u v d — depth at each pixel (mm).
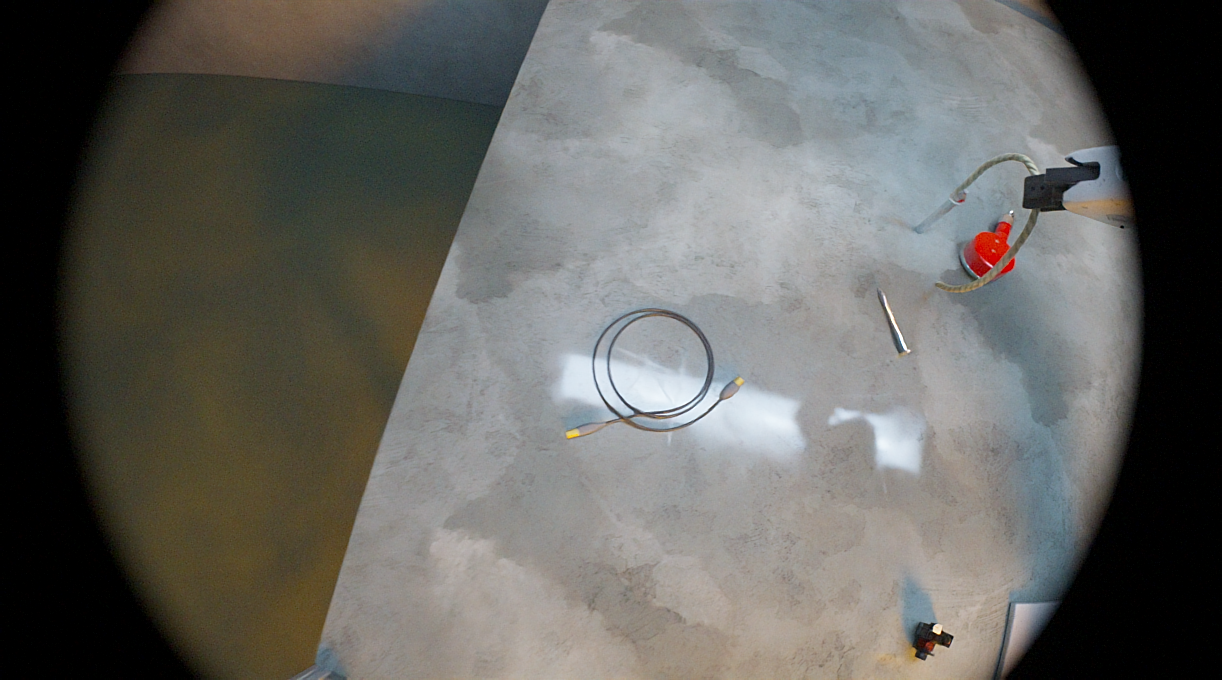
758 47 693
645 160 615
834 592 444
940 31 730
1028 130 660
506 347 526
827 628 432
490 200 591
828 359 527
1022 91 691
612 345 525
